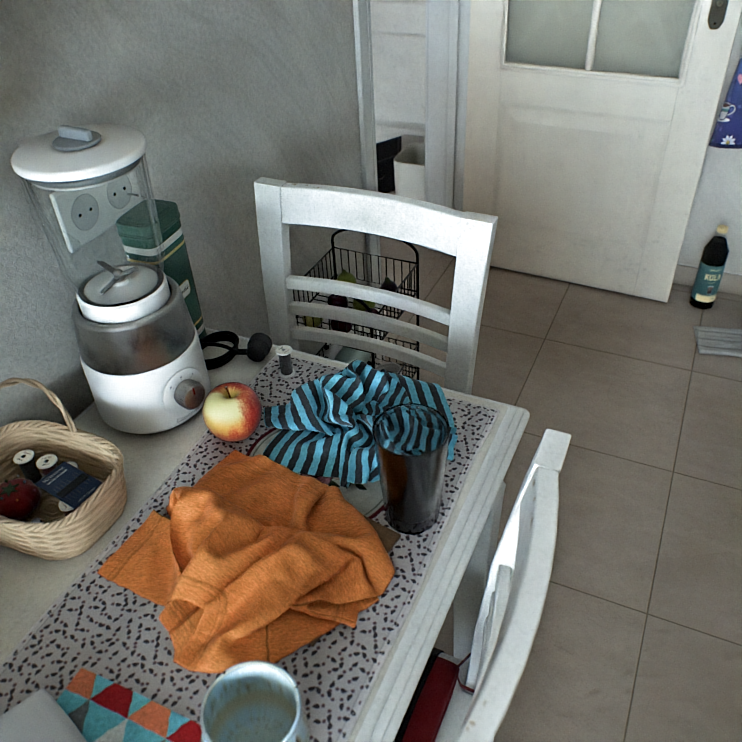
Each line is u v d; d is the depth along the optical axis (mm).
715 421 2048
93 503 817
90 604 795
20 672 735
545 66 2242
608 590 1635
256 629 743
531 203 2527
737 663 1488
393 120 3353
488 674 541
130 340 904
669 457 1947
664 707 1423
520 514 726
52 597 805
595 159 2335
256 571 775
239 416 941
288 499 891
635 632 1551
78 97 956
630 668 1489
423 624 771
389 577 788
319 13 1456
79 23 930
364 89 1688
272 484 900
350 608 768
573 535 1759
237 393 962
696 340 2344
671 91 2116
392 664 727
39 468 892
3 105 858
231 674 630
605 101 2216
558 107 2291
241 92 1280
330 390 1016
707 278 2403
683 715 1410
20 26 855
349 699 699
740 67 2028
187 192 1207
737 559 1685
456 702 991
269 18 1305
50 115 922
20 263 933
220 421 939
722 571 1661
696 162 2199
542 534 637
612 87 2183
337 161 1678
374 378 1030
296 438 980
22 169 774
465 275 1149
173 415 988
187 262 1091
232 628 739
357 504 891
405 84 3225
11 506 865
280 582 773
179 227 1054
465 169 2564
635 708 1424
